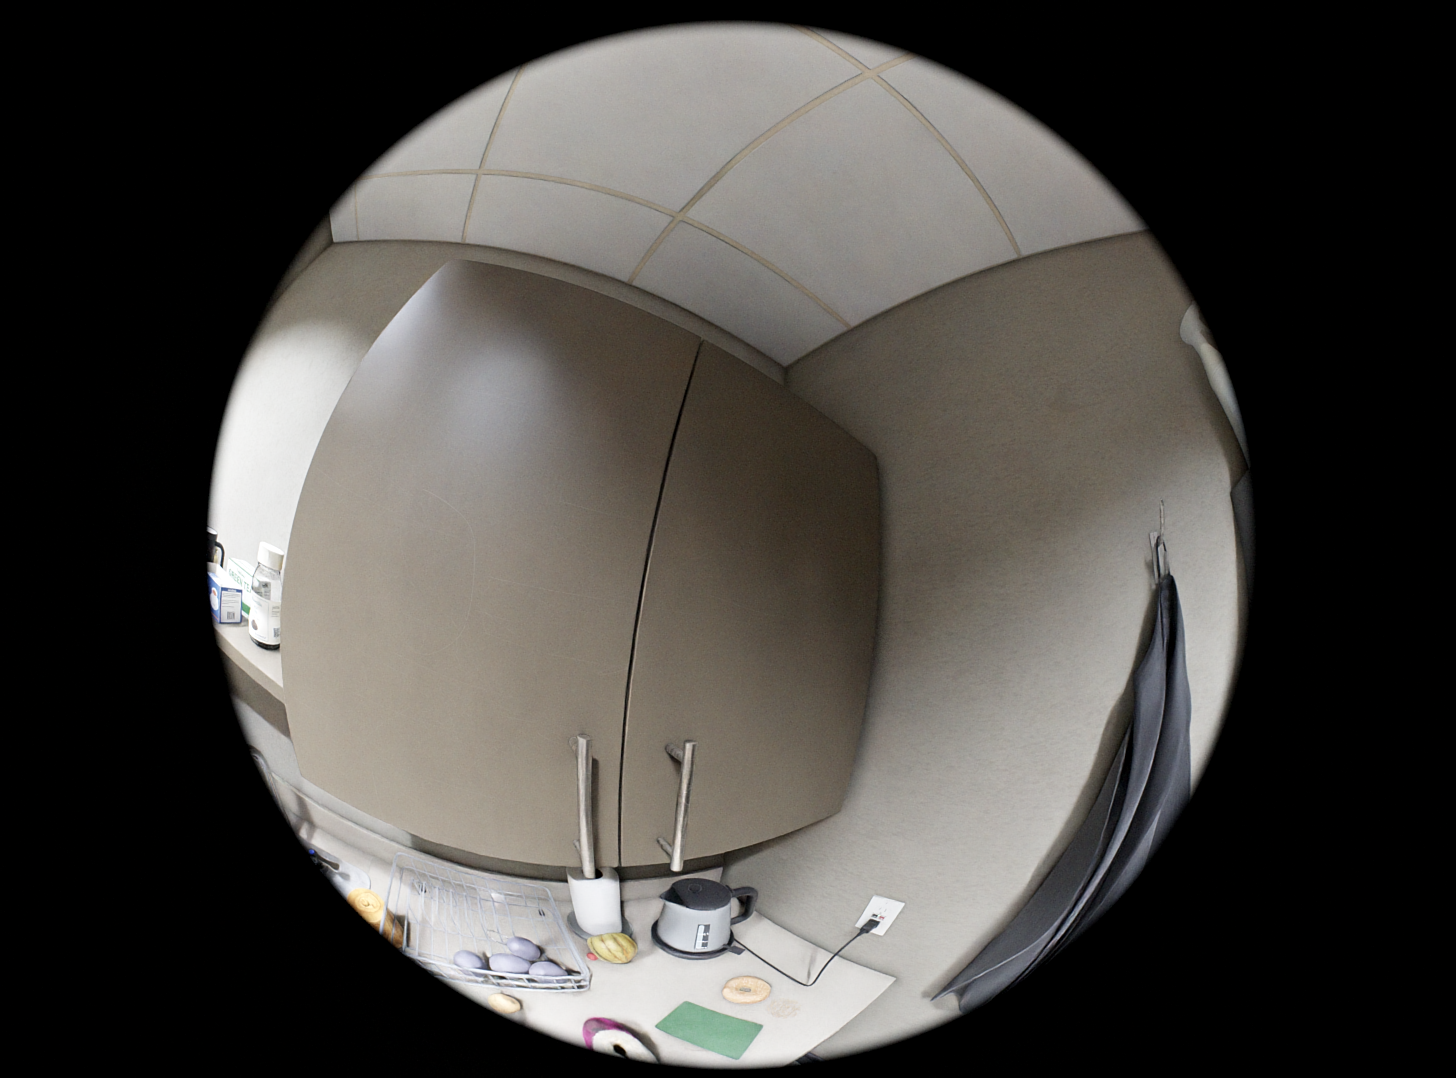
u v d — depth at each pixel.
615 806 0.238
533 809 0.189
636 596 0.296
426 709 0.157
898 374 0.618
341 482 0.120
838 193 0.352
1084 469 0.263
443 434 0.199
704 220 0.482
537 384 0.258
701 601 0.333
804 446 0.462
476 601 0.210
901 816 0.356
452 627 0.192
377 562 0.150
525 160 0.177
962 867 0.207
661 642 0.302
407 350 0.159
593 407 0.292
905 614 0.505
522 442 0.248
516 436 0.244
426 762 0.138
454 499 0.206
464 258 0.377
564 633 0.252
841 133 0.177
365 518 0.142
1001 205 0.178
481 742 0.183
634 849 0.231
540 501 0.255
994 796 0.249
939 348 0.528
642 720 0.277
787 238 0.516
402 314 0.141
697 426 0.360
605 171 0.297
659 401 0.336
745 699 0.345
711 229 0.513
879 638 0.532
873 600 0.511
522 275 0.238
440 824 0.116
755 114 0.161
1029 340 0.335
